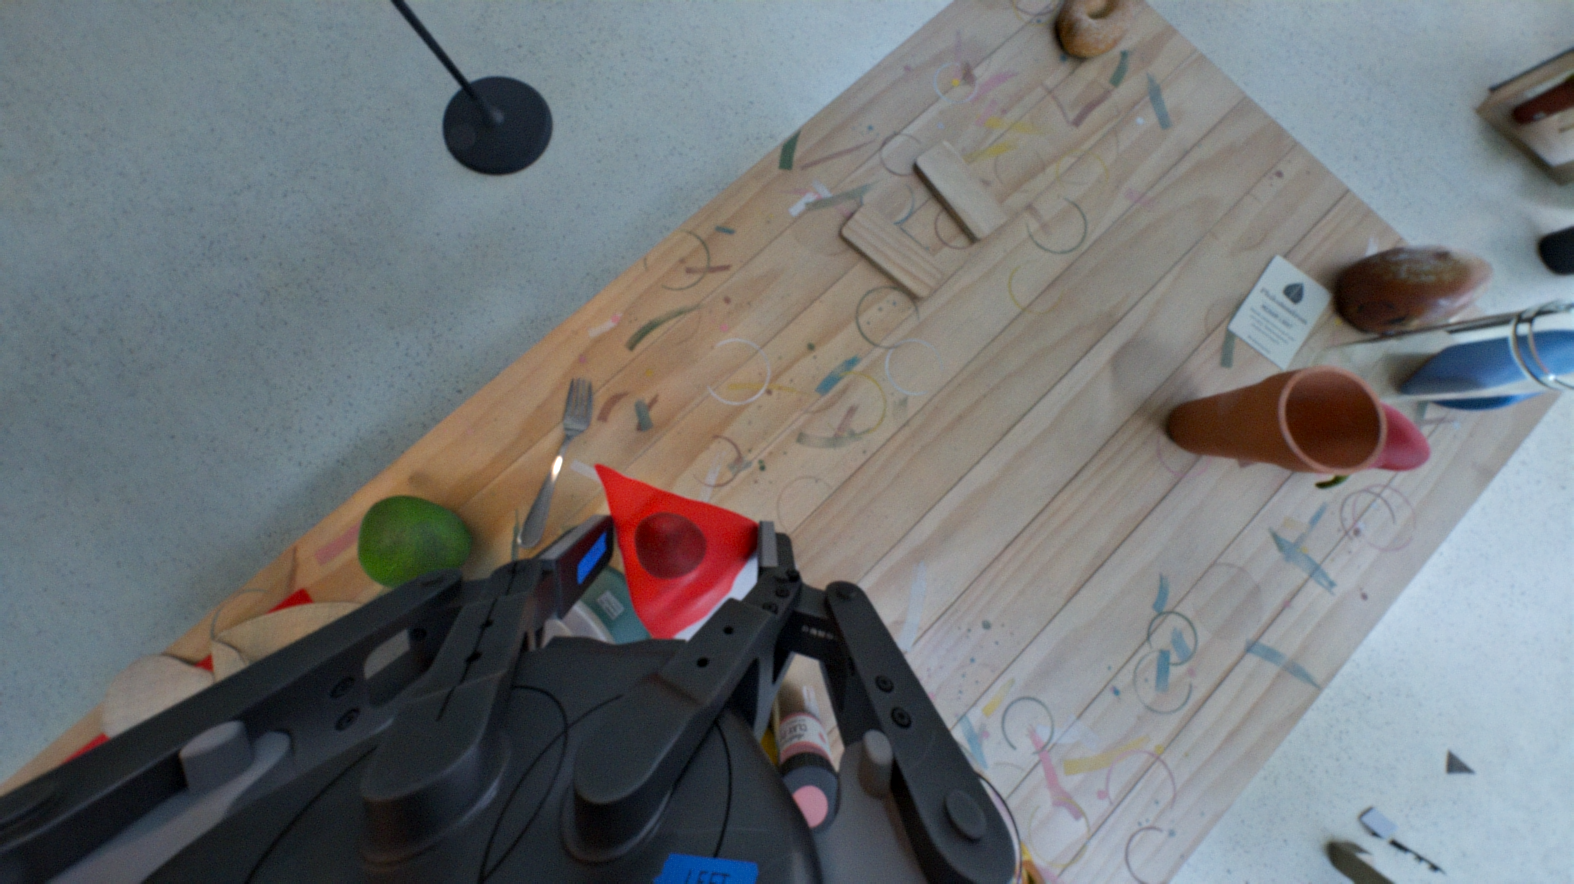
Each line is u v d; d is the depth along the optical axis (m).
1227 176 0.410
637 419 0.361
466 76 1.213
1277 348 0.389
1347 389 0.296
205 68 1.187
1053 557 0.361
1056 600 0.356
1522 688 1.120
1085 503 0.367
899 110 0.405
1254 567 0.366
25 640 1.003
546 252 1.161
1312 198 0.410
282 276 1.126
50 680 0.995
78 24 1.188
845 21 1.280
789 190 0.391
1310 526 0.372
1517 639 1.135
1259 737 0.350
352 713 0.067
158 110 1.167
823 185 0.393
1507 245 1.274
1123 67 0.419
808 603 0.094
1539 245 1.275
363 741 0.051
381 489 0.347
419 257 1.146
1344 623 0.363
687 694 0.055
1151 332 0.388
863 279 0.383
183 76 1.182
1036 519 0.364
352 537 0.341
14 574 1.018
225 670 0.312
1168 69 0.421
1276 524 0.371
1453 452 0.385
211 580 1.033
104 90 1.168
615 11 1.255
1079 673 0.350
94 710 0.320
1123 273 0.394
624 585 0.332
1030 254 0.392
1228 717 0.350
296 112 1.182
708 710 0.054
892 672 0.067
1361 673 1.109
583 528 0.122
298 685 0.060
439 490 0.348
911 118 0.404
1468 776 1.089
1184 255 0.399
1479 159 1.306
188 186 1.146
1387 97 1.320
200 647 0.328
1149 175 0.407
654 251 0.379
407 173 1.173
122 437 1.064
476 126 1.163
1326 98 1.311
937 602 0.353
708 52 1.251
